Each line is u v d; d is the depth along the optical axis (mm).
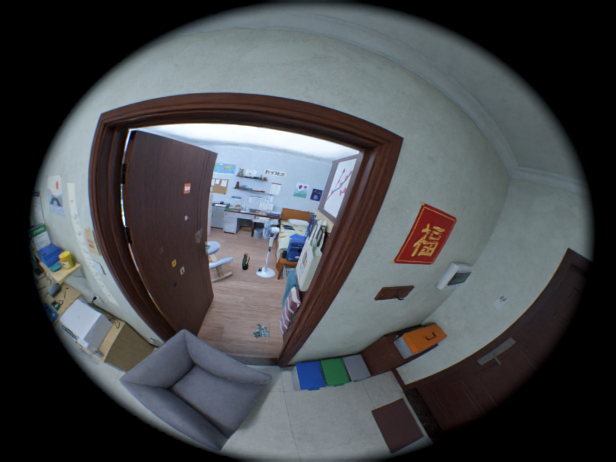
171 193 685
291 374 977
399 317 879
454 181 462
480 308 654
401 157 391
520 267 455
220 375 517
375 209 436
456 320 801
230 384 523
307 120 305
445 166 426
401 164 401
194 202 1001
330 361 964
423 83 252
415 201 469
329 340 840
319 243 947
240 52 145
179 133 1944
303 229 4027
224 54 137
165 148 481
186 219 937
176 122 266
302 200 4434
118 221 366
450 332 792
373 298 672
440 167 425
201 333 1166
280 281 2547
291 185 4182
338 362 959
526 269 406
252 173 3827
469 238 654
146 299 550
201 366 533
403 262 592
